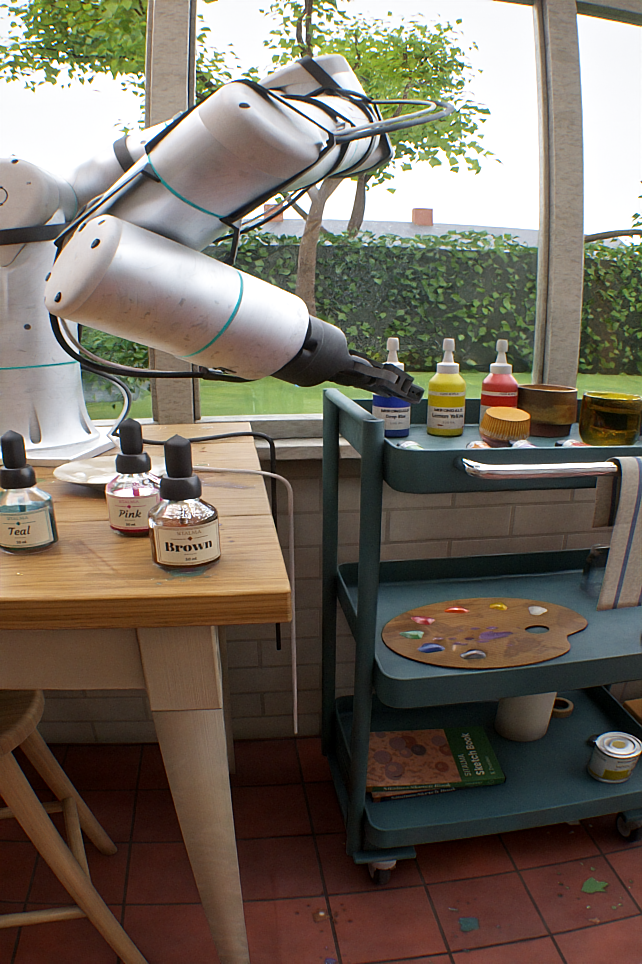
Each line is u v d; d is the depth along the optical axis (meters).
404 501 1.165
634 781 0.940
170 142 0.440
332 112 0.540
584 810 0.857
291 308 0.538
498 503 1.188
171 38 0.854
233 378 0.601
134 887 0.898
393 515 1.172
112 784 1.158
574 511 1.214
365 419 0.660
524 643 0.870
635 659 0.753
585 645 0.863
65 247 0.476
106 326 0.476
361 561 0.706
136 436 0.500
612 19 0.939
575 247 1.052
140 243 0.443
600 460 0.648
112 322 0.469
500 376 0.897
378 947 0.785
